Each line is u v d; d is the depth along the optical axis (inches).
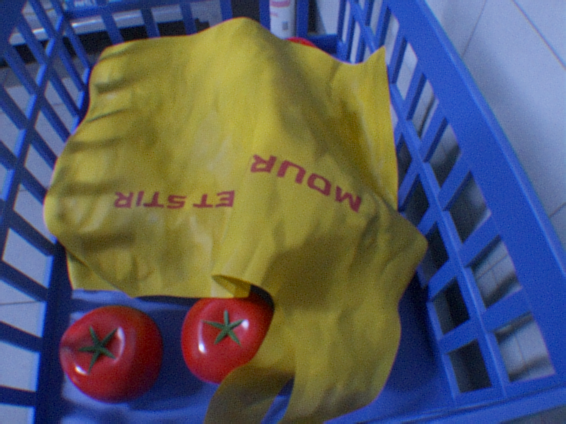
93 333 9.39
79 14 14.61
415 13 9.25
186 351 9.44
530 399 4.58
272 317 9.94
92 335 9.38
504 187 6.75
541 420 12.41
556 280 5.61
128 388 9.18
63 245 12.80
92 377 8.92
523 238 6.36
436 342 10.54
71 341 9.26
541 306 6.01
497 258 14.85
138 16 38.33
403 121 11.11
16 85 44.92
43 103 12.45
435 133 9.25
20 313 30.46
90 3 37.94
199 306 9.89
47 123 41.35
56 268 12.13
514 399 4.96
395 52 10.96
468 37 14.96
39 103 12.16
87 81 16.35
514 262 6.68
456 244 8.99
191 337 9.46
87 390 9.05
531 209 6.06
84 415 10.24
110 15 14.91
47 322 11.12
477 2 13.90
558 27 10.09
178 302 11.93
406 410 10.20
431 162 20.11
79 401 10.43
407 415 8.81
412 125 10.90
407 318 11.52
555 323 5.69
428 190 10.04
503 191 6.79
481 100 7.27
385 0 11.05
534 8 10.92
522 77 12.08
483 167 7.35
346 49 16.12
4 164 10.20
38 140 11.94
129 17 38.29
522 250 6.41
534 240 6.07
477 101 7.27
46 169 38.06
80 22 38.00
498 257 14.77
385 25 11.64
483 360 16.45
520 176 6.35
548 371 12.04
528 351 13.15
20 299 31.08
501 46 12.93
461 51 15.67
